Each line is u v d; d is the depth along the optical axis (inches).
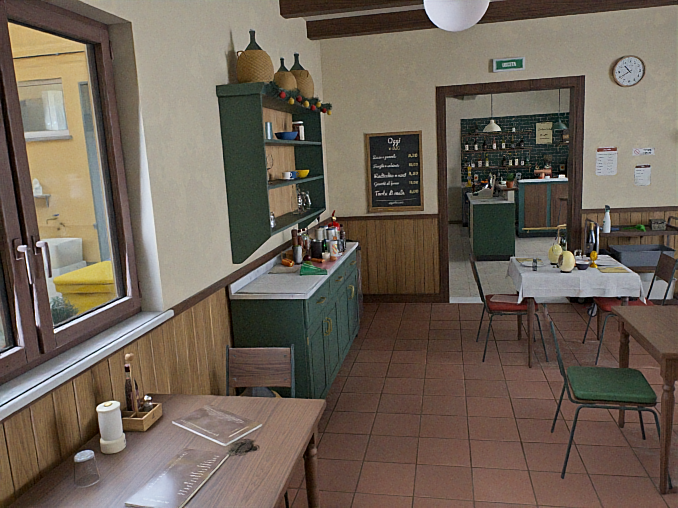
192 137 117.16
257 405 87.08
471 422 138.32
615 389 111.56
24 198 75.16
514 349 186.56
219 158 130.88
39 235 77.82
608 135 223.22
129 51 96.15
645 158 222.16
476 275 176.13
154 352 100.60
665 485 105.76
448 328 212.32
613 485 109.92
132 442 77.51
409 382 164.37
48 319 79.23
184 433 79.29
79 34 87.12
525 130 483.05
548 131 479.48
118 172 96.78
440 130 234.91
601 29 216.80
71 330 84.00
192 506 62.28
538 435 130.42
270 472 68.22
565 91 471.64
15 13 74.19
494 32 224.36
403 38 231.47
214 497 63.74
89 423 82.12
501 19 202.85
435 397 153.47
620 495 106.69
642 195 224.86
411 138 237.71
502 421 137.97
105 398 86.10
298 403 87.00
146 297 104.34
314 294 138.69
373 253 250.74
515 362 175.26
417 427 137.30
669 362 100.99
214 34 129.35
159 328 102.49
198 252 118.97
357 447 129.47
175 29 110.63
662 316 119.90
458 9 82.80
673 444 123.46
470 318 223.23
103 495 65.30
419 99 234.70
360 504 108.23
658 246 222.63
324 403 86.83
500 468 117.94
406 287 250.67
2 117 72.78
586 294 160.03
